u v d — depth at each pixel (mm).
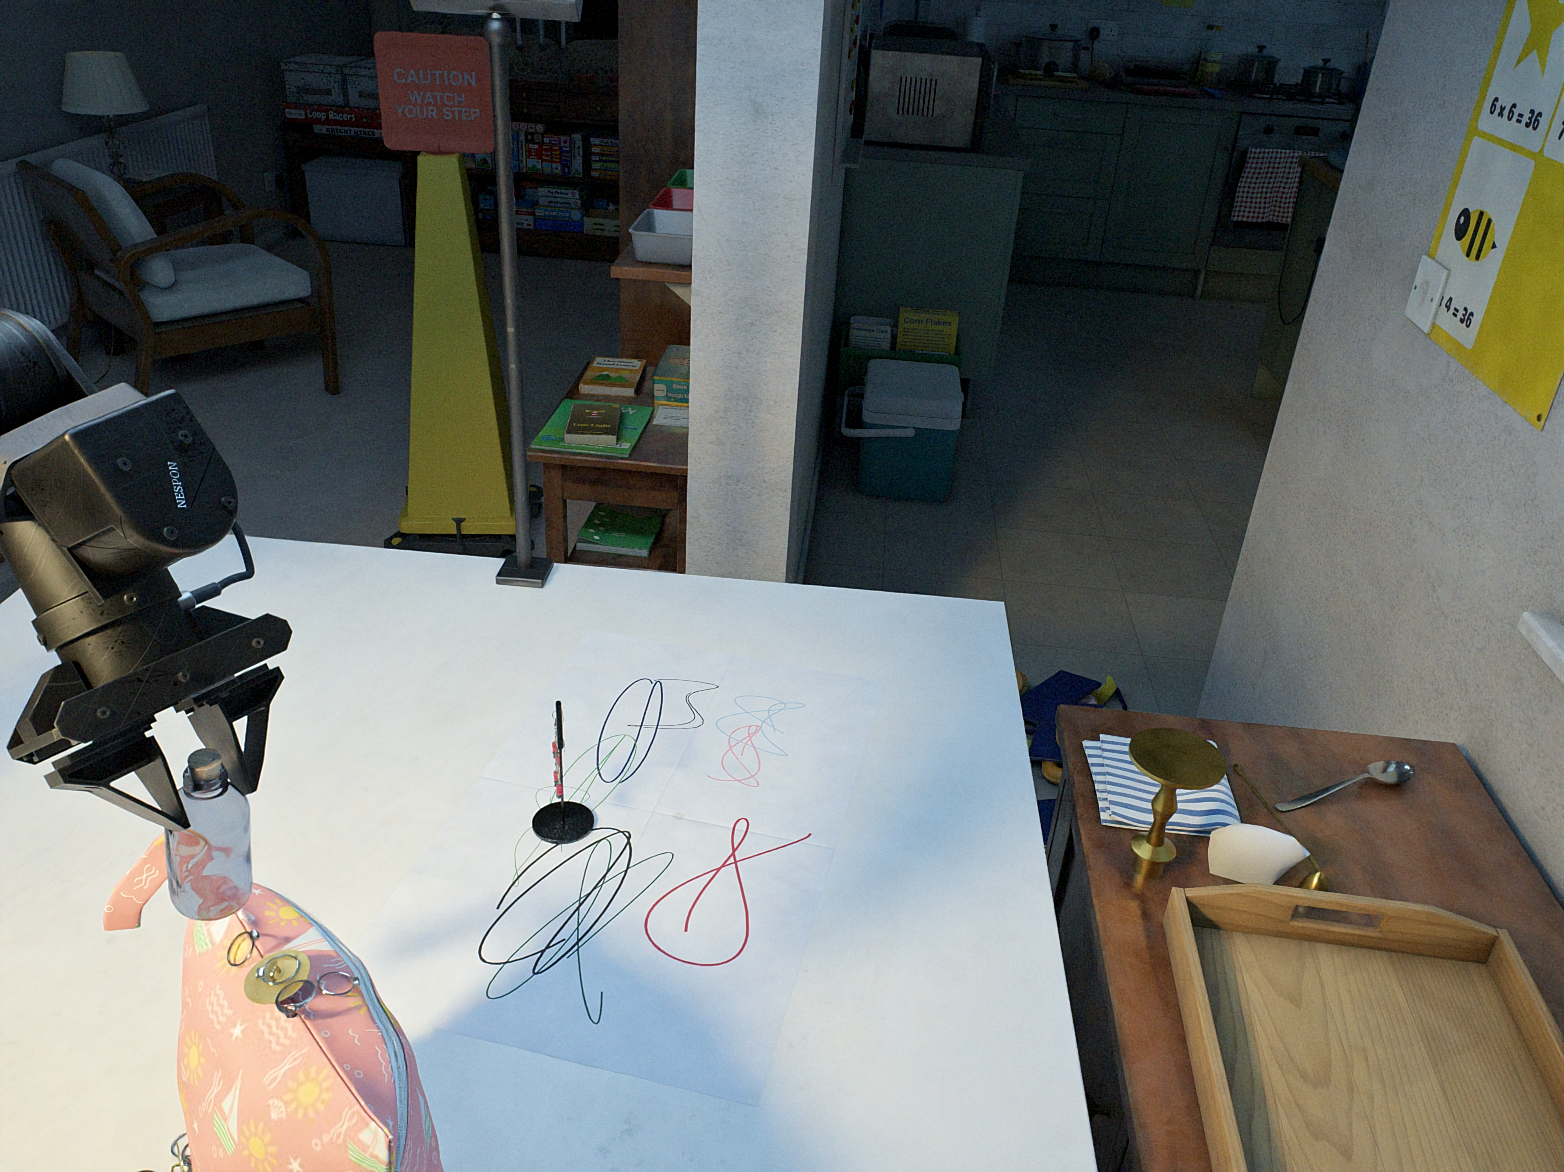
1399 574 1688
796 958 1033
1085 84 5606
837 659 1439
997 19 5998
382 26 6755
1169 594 3396
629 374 3010
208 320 3997
